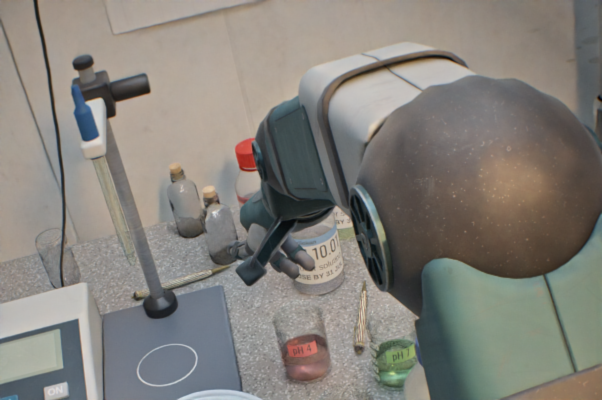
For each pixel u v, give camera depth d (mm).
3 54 1177
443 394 350
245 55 1214
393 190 331
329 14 1188
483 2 1193
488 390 318
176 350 1055
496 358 317
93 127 849
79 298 1077
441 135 322
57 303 1079
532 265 321
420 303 346
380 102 386
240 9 1174
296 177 575
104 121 898
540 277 320
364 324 1041
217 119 1268
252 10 1176
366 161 351
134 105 1243
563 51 1245
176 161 1302
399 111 345
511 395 316
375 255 352
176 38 1190
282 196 733
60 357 1027
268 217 808
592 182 324
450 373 330
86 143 854
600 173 328
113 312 1134
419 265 332
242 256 900
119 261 1253
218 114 1264
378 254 352
